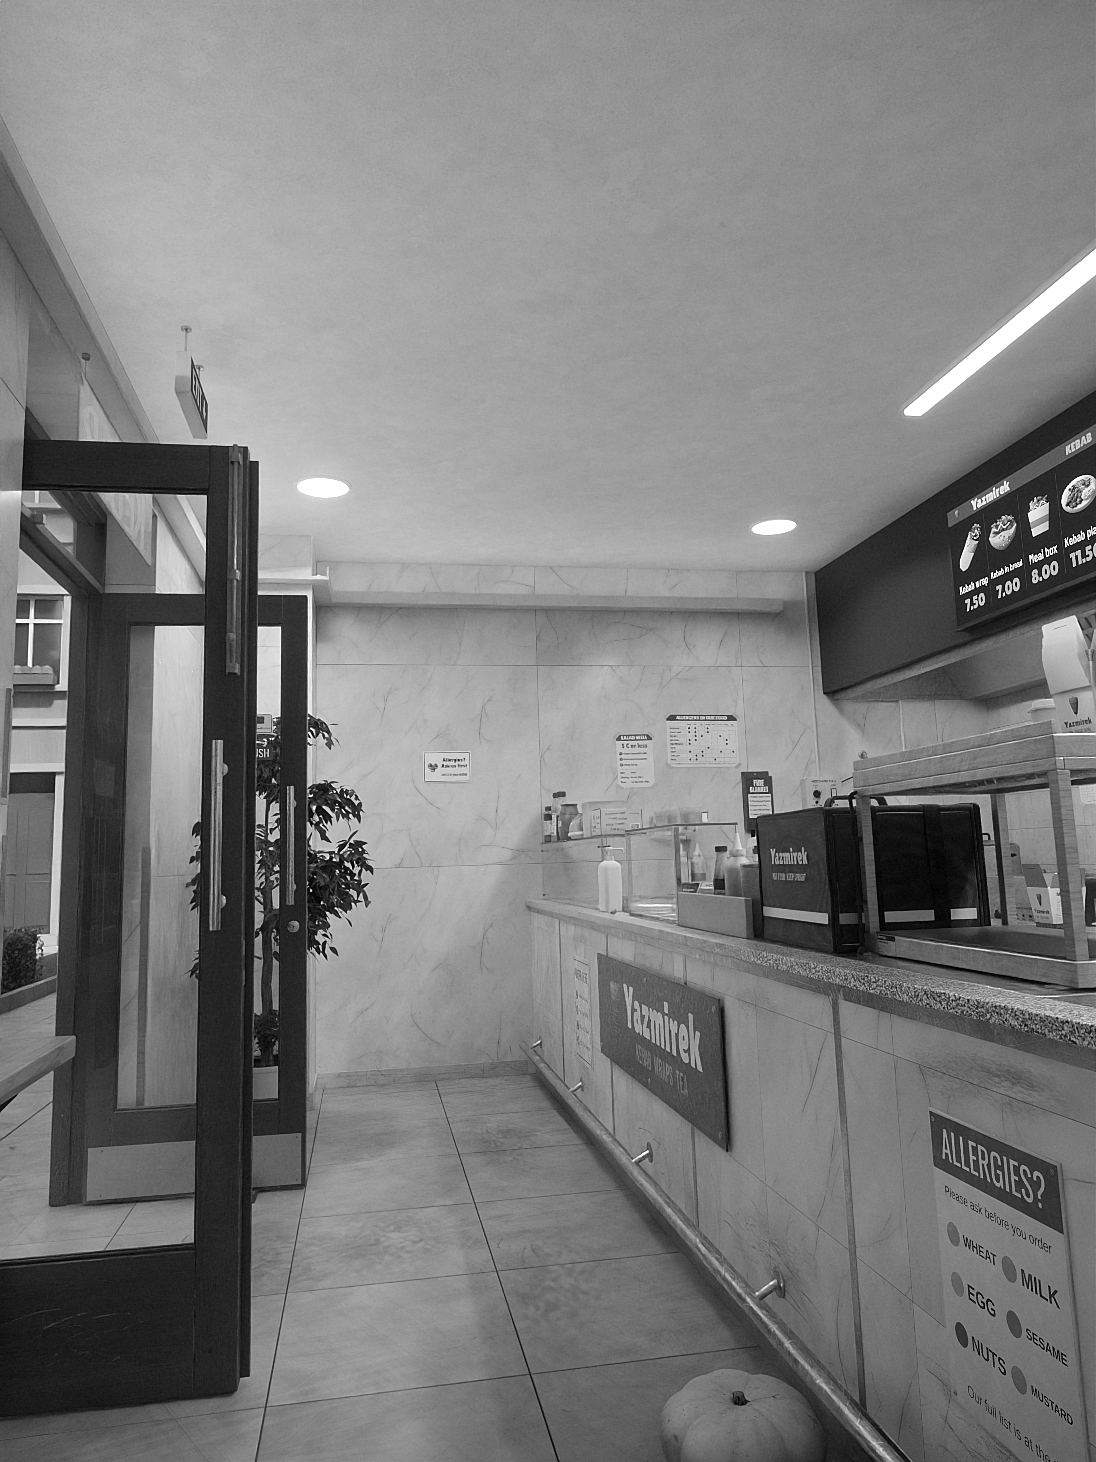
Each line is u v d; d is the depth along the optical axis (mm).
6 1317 2053
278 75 2060
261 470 4107
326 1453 1887
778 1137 2115
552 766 5421
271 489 4317
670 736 5561
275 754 3941
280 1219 3146
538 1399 2057
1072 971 1439
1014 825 5688
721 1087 2406
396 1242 2926
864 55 2055
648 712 5561
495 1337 2325
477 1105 4535
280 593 4867
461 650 5425
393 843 5213
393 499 4480
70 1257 2096
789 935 2283
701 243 2671
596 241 2648
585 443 3938
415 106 2156
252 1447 1913
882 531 5091
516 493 4452
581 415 3687
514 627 5496
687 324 3077
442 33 1968
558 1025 4520
